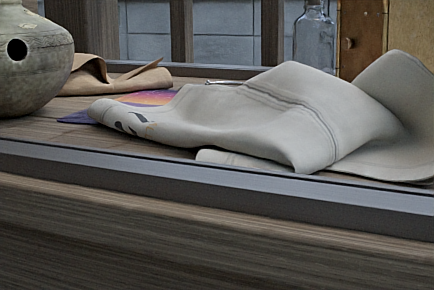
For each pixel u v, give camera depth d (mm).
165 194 301
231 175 299
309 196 267
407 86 355
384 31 479
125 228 298
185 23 821
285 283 263
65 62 486
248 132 337
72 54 499
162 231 288
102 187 319
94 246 351
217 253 276
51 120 489
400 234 249
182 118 435
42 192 320
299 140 327
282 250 260
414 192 269
